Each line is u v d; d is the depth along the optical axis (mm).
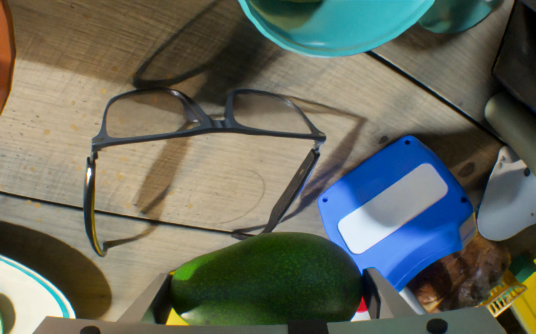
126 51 234
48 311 351
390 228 340
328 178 381
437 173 341
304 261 184
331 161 366
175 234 360
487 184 488
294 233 202
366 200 359
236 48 259
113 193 304
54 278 345
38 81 224
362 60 301
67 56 221
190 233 366
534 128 350
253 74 277
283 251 188
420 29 299
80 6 205
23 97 226
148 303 173
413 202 340
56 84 230
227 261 189
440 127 391
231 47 258
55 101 237
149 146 287
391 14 182
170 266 389
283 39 163
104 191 299
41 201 287
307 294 178
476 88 371
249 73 276
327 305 180
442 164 342
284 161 345
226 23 245
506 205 517
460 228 318
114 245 343
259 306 177
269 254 187
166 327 119
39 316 357
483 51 339
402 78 328
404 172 354
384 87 327
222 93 279
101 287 376
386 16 183
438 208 325
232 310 179
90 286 370
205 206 349
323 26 184
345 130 346
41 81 225
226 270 186
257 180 349
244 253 190
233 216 370
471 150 442
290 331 115
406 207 341
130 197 313
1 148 242
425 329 111
